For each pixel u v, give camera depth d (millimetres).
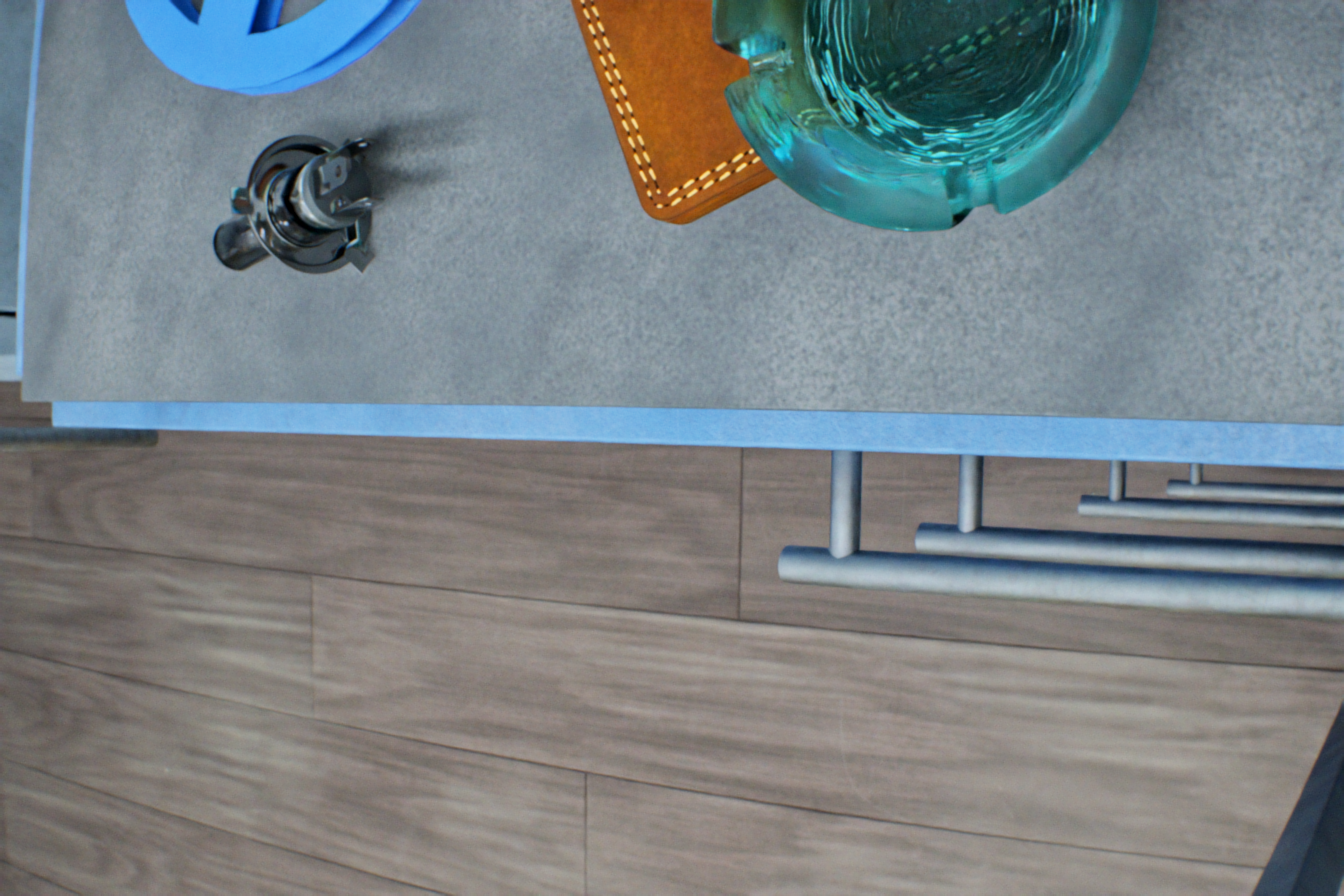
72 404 545
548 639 1576
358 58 432
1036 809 1297
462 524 1633
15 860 2161
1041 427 348
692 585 1481
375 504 1701
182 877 1926
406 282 424
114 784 1998
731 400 369
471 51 409
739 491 1449
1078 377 322
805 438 381
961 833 1336
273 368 454
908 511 1357
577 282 392
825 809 1410
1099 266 318
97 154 502
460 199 412
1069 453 345
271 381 454
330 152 401
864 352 350
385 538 1694
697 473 1474
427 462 1657
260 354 457
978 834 1328
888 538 1368
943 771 1345
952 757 1340
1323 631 1157
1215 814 1209
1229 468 1198
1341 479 1146
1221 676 1205
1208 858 1212
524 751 1599
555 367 397
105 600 1987
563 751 1571
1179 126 307
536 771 1591
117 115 496
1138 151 312
